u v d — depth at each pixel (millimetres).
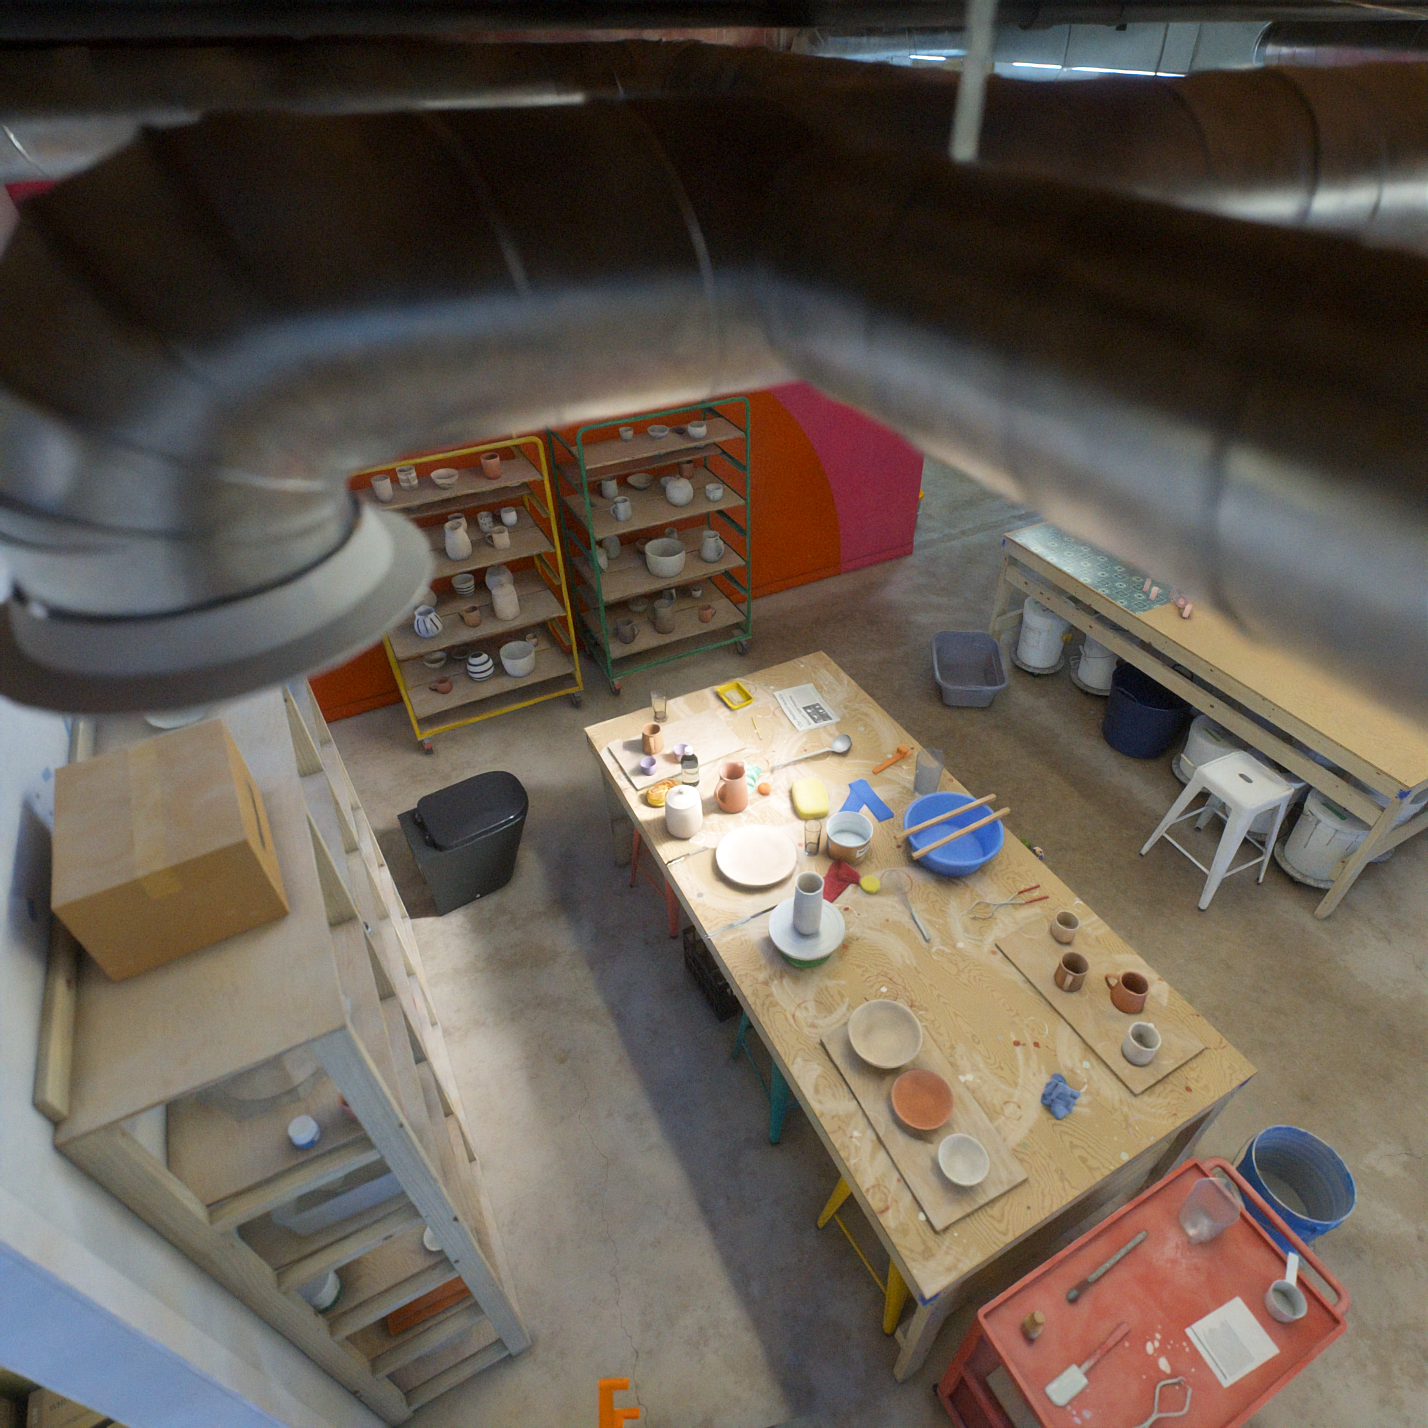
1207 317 427
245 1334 1801
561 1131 3287
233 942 1629
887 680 5465
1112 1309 2123
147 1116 1703
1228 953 3899
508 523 4663
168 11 1195
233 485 636
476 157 634
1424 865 4296
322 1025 1497
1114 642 4618
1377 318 377
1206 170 920
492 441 4659
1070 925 2862
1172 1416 1963
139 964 1566
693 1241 2996
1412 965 3850
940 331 563
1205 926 4013
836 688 3921
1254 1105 3363
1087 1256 2212
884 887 3041
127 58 1597
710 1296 2869
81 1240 1332
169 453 605
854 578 6431
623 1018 3652
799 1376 2702
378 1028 1939
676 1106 3361
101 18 1170
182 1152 1731
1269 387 399
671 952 3904
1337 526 378
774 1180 3150
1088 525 523
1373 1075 3457
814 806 3273
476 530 4659
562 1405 2647
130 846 1523
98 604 652
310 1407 2014
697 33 6319
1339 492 375
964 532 6988
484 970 3833
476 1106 3362
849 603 6164
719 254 714
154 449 601
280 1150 1734
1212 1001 3712
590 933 3984
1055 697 5332
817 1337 2781
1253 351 403
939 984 2741
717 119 716
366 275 607
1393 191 1069
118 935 1511
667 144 690
